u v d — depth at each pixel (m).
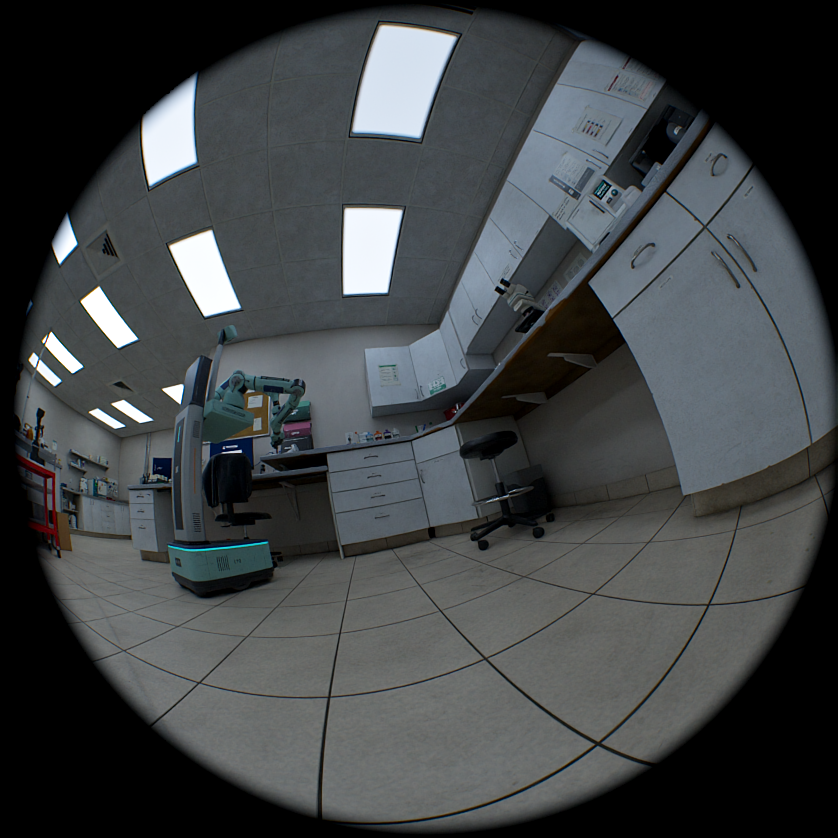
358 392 2.847
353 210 1.666
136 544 1.024
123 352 1.631
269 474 1.715
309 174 1.197
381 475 1.974
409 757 0.099
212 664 0.220
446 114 0.911
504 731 0.127
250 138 0.665
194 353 2.464
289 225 1.580
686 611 0.167
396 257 2.298
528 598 0.518
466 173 1.479
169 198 0.676
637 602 0.284
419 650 0.390
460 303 2.150
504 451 1.983
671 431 0.474
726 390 0.297
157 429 3.683
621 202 0.487
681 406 0.437
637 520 0.707
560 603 0.430
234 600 0.688
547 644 0.299
